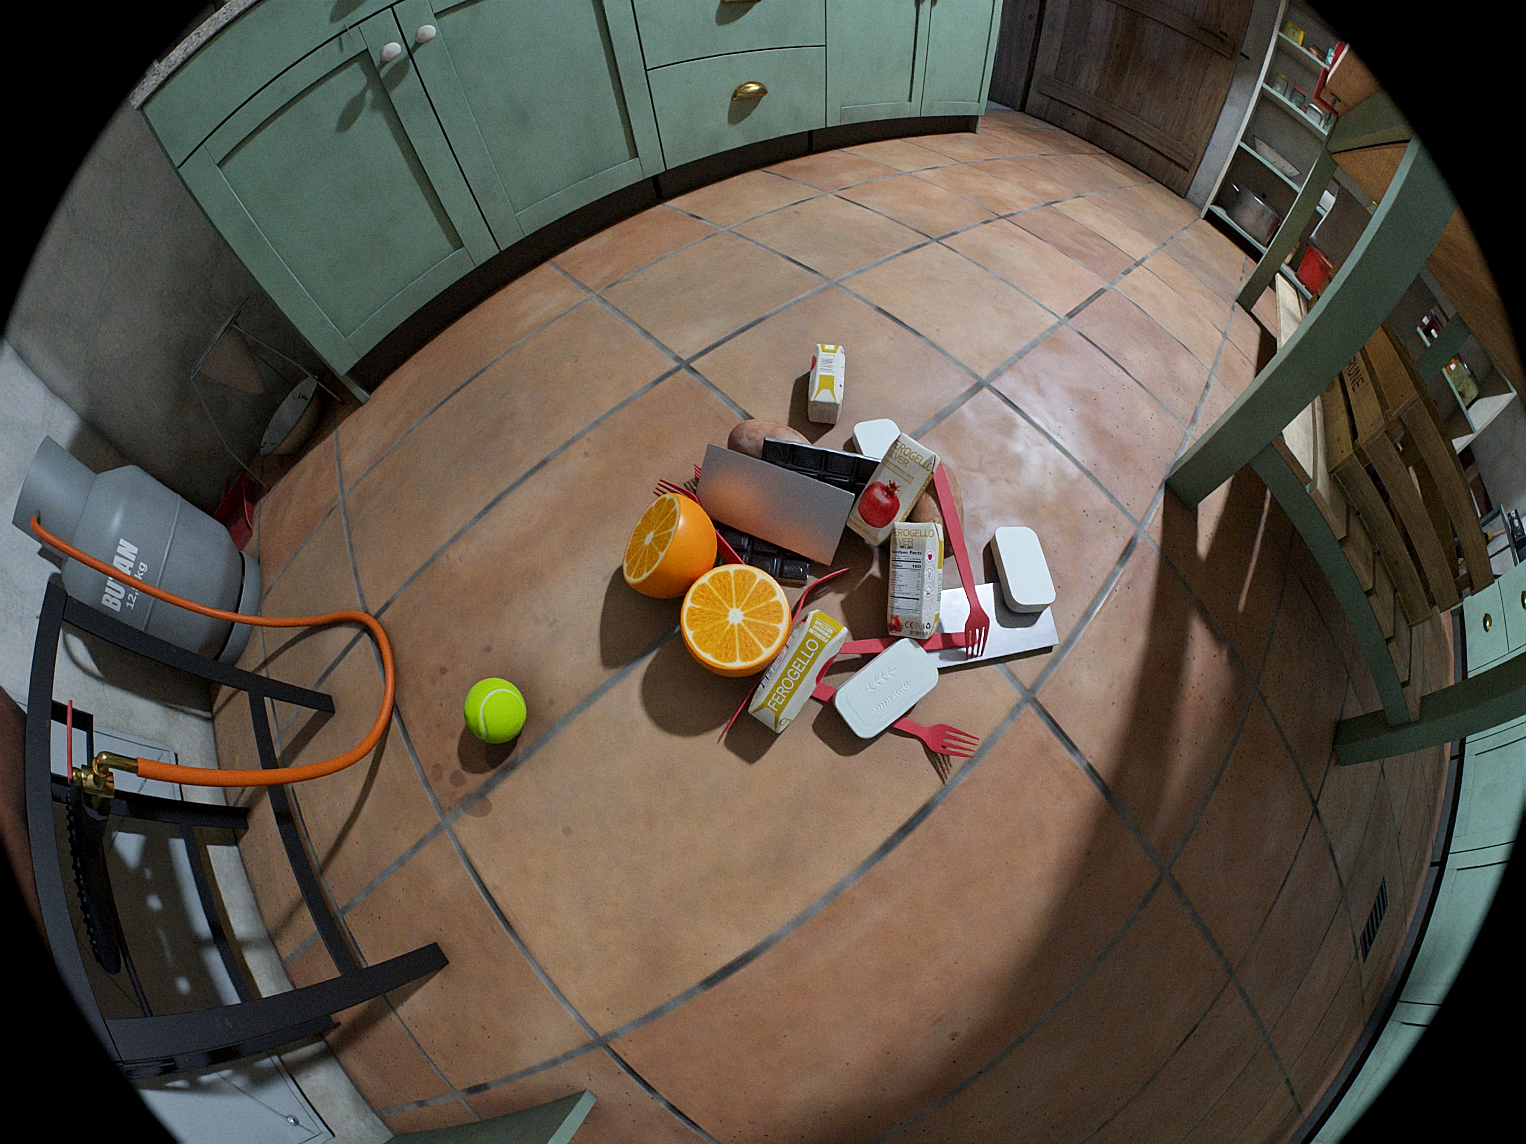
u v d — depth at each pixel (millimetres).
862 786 395
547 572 492
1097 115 1044
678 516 389
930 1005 307
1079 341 586
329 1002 161
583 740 425
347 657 473
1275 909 244
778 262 675
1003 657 426
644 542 420
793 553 470
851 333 595
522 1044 299
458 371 648
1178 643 408
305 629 495
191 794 312
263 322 516
